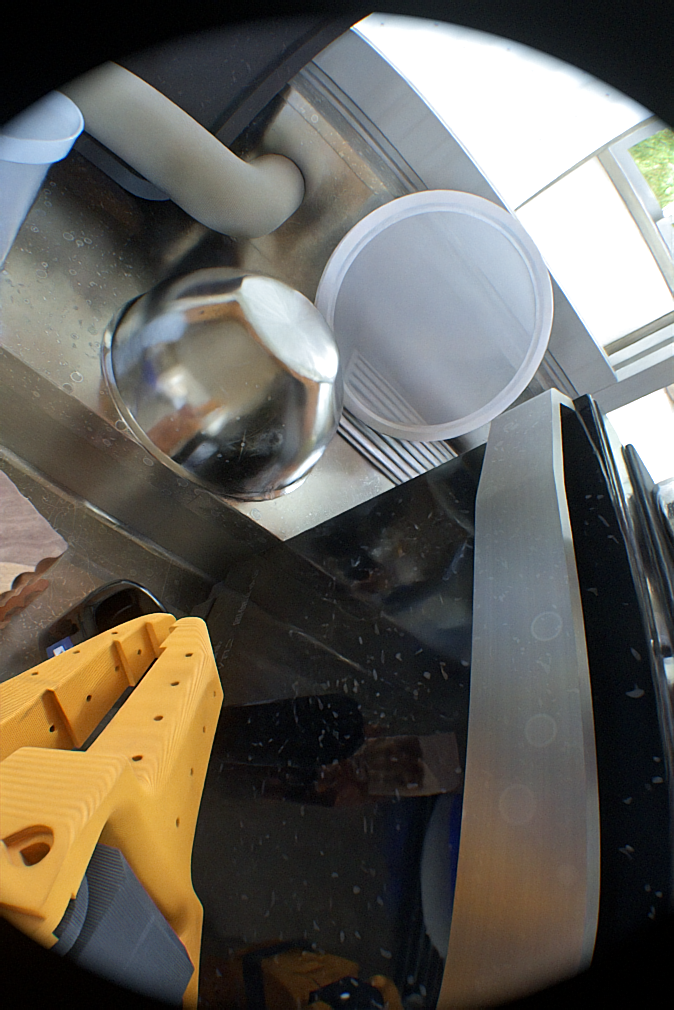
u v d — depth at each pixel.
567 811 0.074
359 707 0.174
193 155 0.288
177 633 0.106
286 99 0.330
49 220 0.277
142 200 0.348
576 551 0.146
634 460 0.193
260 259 0.436
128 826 0.054
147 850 0.057
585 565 0.140
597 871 0.068
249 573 0.328
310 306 0.309
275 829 0.165
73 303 0.271
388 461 0.459
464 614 0.164
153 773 0.064
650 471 1.426
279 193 0.335
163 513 0.334
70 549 0.327
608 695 0.112
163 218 0.358
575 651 0.091
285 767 0.182
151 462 0.285
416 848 0.123
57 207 0.285
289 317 0.285
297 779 0.173
